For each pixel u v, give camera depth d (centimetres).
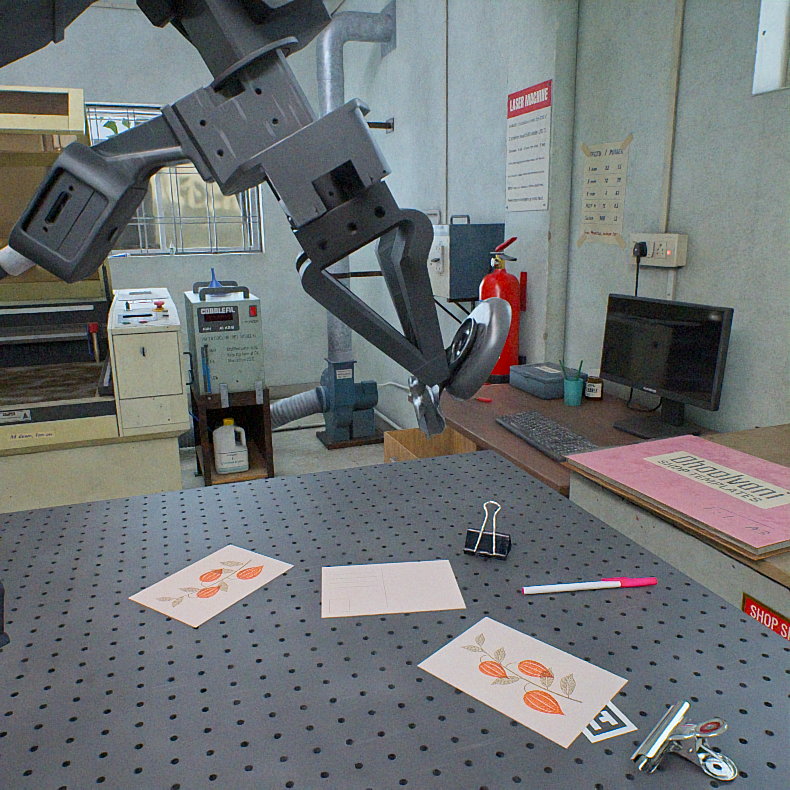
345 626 67.3
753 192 159.1
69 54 432.2
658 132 185.8
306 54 479.7
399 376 400.2
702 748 50.4
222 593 73.7
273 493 101.9
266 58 25.4
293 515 93.6
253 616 69.4
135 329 240.9
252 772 49.4
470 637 65.0
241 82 25.5
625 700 56.2
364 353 461.4
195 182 958.2
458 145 299.6
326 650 63.6
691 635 64.8
